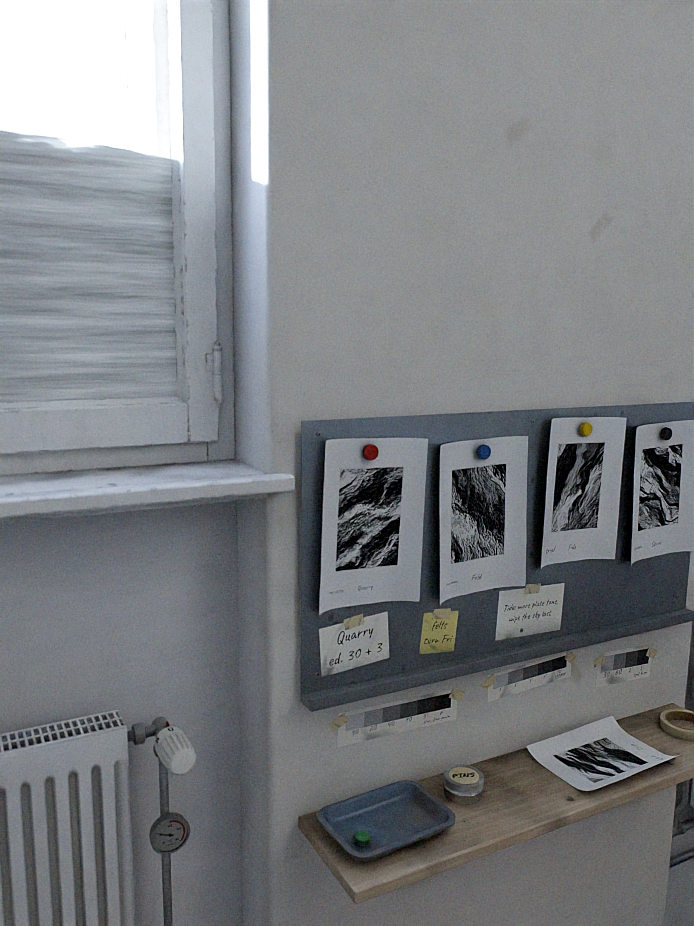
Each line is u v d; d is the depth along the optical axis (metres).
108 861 1.217
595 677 1.618
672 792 1.803
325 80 1.141
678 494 1.625
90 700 1.270
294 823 1.326
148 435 1.229
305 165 1.148
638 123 1.432
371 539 1.291
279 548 1.229
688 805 2.075
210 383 1.262
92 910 1.218
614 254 1.456
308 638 1.266
